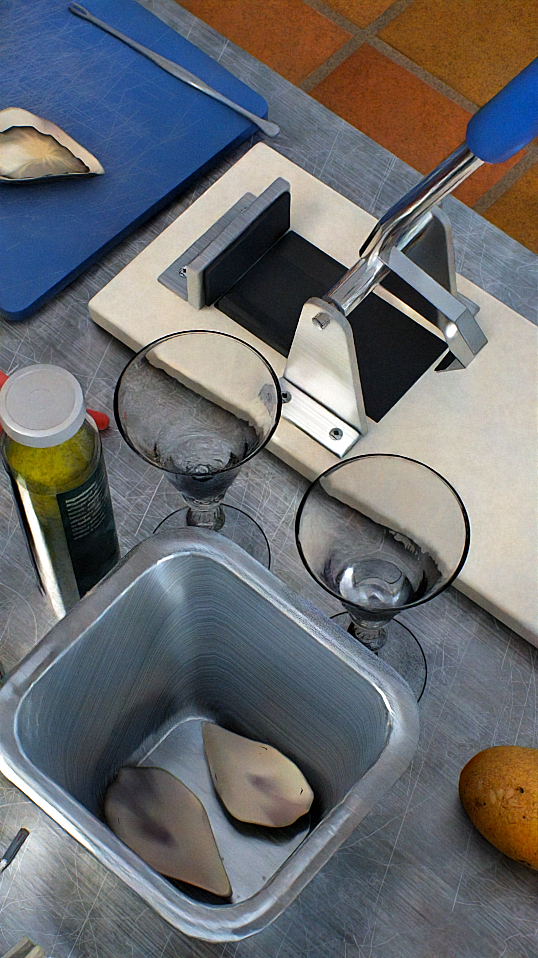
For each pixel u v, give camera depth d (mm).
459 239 1133
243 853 940
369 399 1042
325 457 1027
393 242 943
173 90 1175
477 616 1008
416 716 821
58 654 835
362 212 1111
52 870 937
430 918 926
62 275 1104
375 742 841
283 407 1037
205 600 890
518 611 981
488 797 911
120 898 930
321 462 1026
